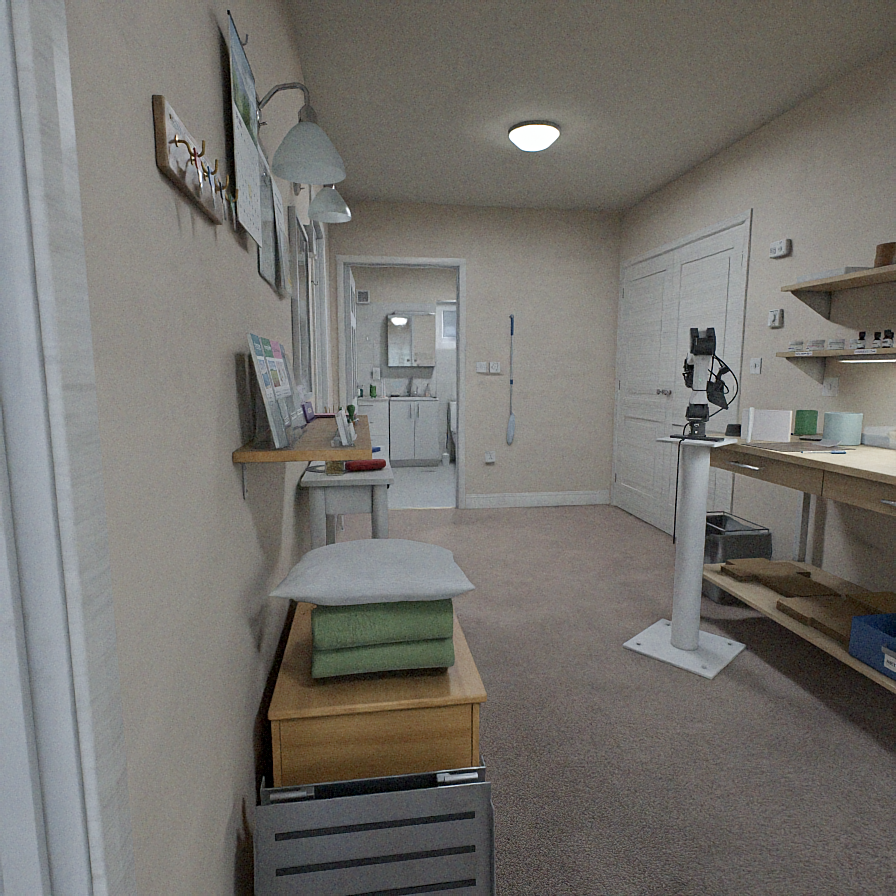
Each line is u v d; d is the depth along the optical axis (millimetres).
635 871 1383
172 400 726
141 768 604
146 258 647
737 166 3369
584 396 5036
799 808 1583
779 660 2390
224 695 961
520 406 4963
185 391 780
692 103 2882
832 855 1429
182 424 764
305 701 1149
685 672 2294
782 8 2125
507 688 2177
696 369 2318
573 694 2137
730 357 3471
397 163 3725
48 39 423
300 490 2176
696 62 2498
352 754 1162
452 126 3158
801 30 2262
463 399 4867
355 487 2073
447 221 4667
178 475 744
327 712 1129
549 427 5027
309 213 2149
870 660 1837
